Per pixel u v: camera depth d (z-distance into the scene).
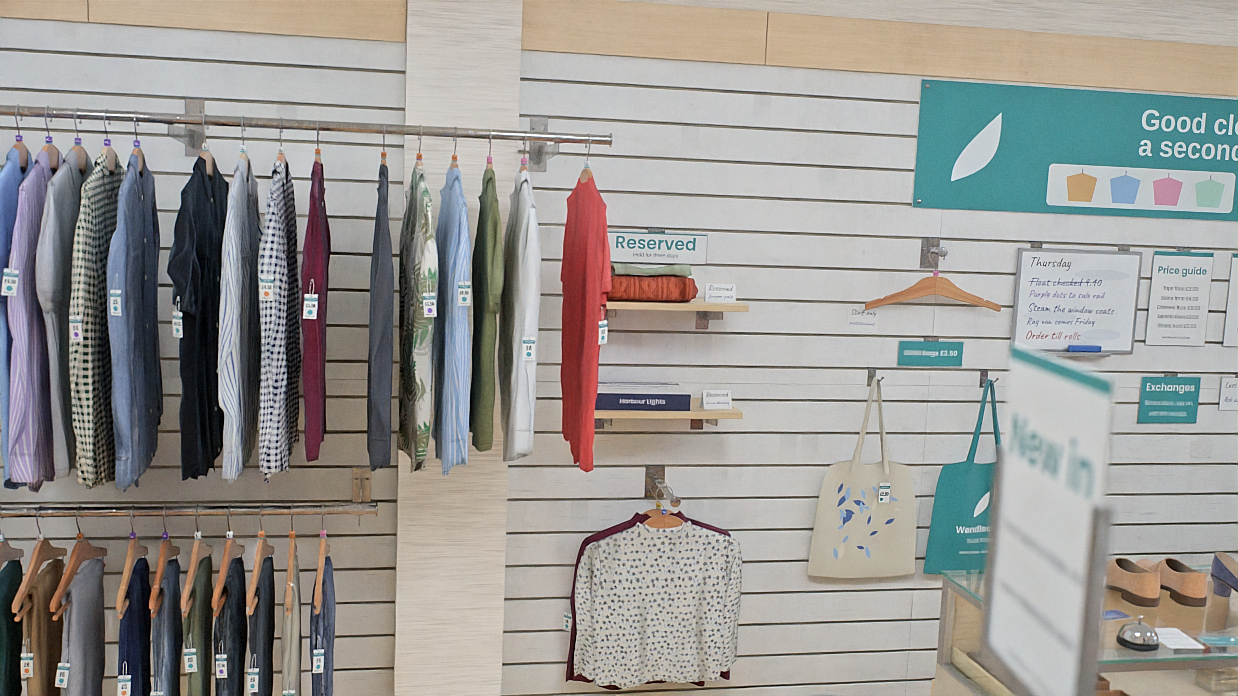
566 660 3.652
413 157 3.251
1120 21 3.736
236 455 2.745
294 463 3.420
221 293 2.700
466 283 2.770
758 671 3.777
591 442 2.979
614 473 3.603
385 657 3.545
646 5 3.424
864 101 3.596
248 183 2.934
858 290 3.671
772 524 3.720
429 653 3.443
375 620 3.525
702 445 3.643
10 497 3.287
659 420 3.607
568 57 3.414
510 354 2.991
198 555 2.996
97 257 2.727
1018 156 3.706
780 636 3.775
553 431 3.563
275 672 3.502
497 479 3.413
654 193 3.525
